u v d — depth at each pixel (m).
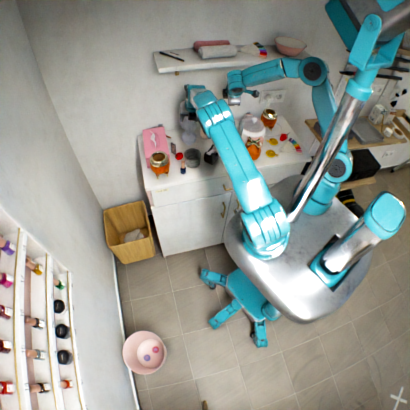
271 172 1.269
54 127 1.000
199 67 0.902
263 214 0.633
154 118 1.249
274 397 1.342
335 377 1.392
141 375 1.400
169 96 1.165
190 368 1.441
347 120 0.496
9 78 0.605
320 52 1.118
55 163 0.968
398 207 0.539
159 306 1.653
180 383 1.387
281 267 0.783
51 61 0.841
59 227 0.905
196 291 1.721
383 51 0.399
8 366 0.355
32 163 0.748
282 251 0.778
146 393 1.340
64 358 0.580
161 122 1.283
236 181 0.642
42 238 0.740
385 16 0.286
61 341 0.631
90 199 1.463
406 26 0.295
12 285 0.443
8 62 0.592
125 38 0.870
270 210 0.633
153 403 1.308
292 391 1.359
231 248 0.837
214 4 0.837
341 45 1.094
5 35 0.556
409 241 1.968
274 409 1.299
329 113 0.723
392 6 0.265
